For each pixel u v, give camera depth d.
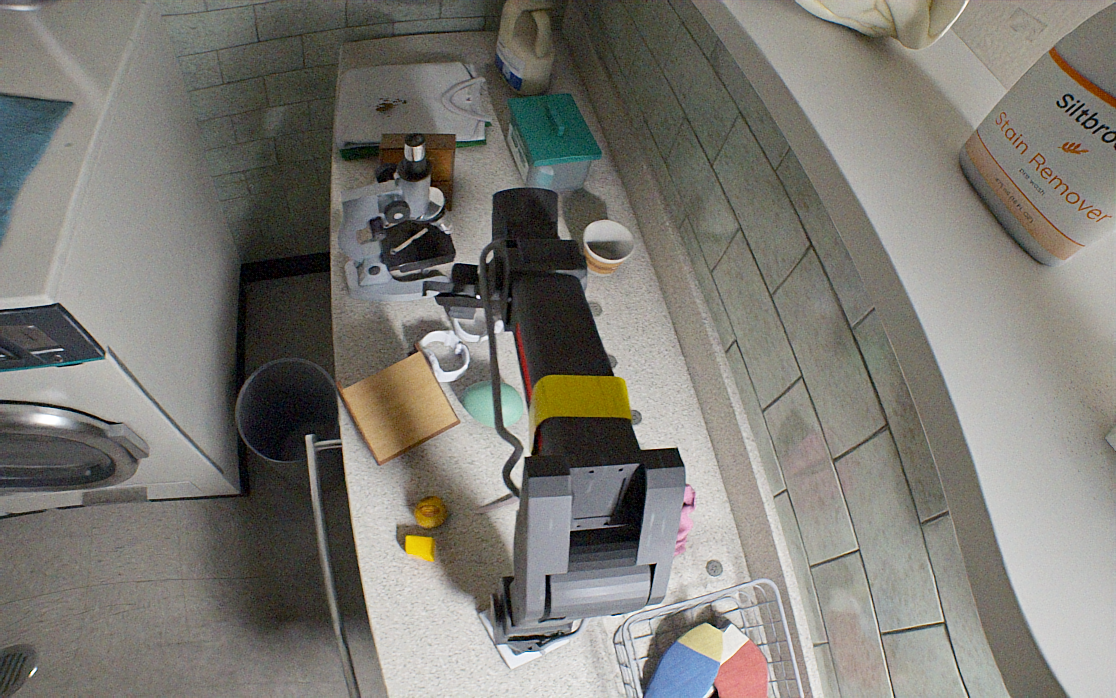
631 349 0.899
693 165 0.827
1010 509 0.168
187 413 1.071
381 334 0.839
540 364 0.395
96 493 1.167
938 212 0.232
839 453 0.597
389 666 0.637
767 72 0.261
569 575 0.342
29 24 0.769
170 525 1.415
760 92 0.270
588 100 1.145
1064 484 0.178
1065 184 0.204
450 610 0.687
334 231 0.903
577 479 0.331
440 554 0.717
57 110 0.691
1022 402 0.192
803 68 0.263
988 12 0.334
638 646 0.703
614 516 0.359
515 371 0.850
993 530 0.164
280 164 1.432
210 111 1.187
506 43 1.056
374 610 0.668
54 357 0.662
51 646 1.202
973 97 0.309
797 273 0.638
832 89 0.259
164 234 0.995
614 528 0.370
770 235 0.678
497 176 1.009
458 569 0.713
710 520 0.798
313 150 1.426
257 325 1.759
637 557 0.343
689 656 0.655
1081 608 0.155
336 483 1.560
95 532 1.342
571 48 1.205
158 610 1.294
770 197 0.665
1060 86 0.193
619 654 0.690
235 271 1.602
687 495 0.783
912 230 0.221
